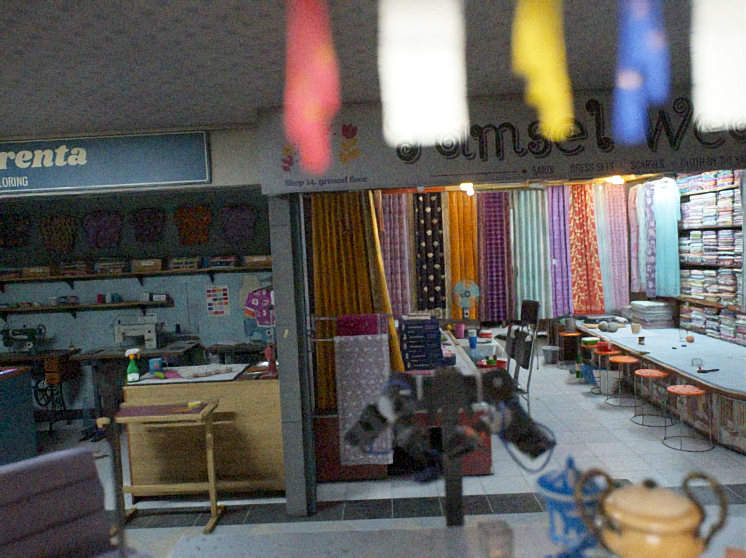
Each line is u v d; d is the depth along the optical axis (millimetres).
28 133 3868
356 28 2284
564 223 8136
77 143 3917
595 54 2774
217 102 3311
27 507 1964
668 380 5468
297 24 560
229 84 2965
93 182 3930
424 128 566
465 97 3466
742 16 555
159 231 6221
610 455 4604
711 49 557
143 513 3993
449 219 8168
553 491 1558
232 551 1862
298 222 3748
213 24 2170
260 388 4072
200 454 4106
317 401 4465
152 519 3896
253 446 4096
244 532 3652
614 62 2921
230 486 4116
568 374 7317
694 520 1330
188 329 6325
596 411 5751
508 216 8008
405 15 560
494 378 1994
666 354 5749
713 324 6467
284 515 3856
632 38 556
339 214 4226
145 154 3913
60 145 3920
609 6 2191
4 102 3087
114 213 6221
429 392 1997
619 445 4809
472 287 7830
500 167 3490
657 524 1315
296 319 3784
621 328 7384
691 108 3450
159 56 2492
